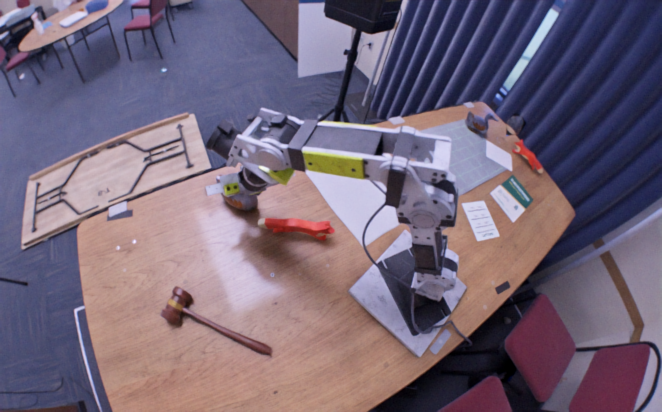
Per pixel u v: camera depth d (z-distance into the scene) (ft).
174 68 8.692
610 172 2.962
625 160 2.660
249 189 1.834
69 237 4.998
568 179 3.798
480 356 4.201
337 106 5.431
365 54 8.793
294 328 1.945
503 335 4.452
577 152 3.462
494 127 3.753
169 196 2.338
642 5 1.433
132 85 7.985
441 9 4.763
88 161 6.080
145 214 2.206
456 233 2.600
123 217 2.148
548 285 5.343
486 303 2.245
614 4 1.832
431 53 5.535
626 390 1.540
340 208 2.543
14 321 3.582
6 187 5.135
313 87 8.924
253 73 8.947
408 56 6.288
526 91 3.958
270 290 2.068
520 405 3.683
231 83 8.507
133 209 2.207
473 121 3.376
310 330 1.954
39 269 4.403
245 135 1.351
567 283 4.811
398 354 1.934
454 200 1.173
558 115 3.531
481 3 3.902
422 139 1.124
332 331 1.972
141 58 8.927
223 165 2.646
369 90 8.199
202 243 2.170
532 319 3.103
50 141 6.267
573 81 3.116
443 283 1.648
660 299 2.571
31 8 6.411
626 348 2.058
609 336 3.728
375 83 8.983
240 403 1.592
